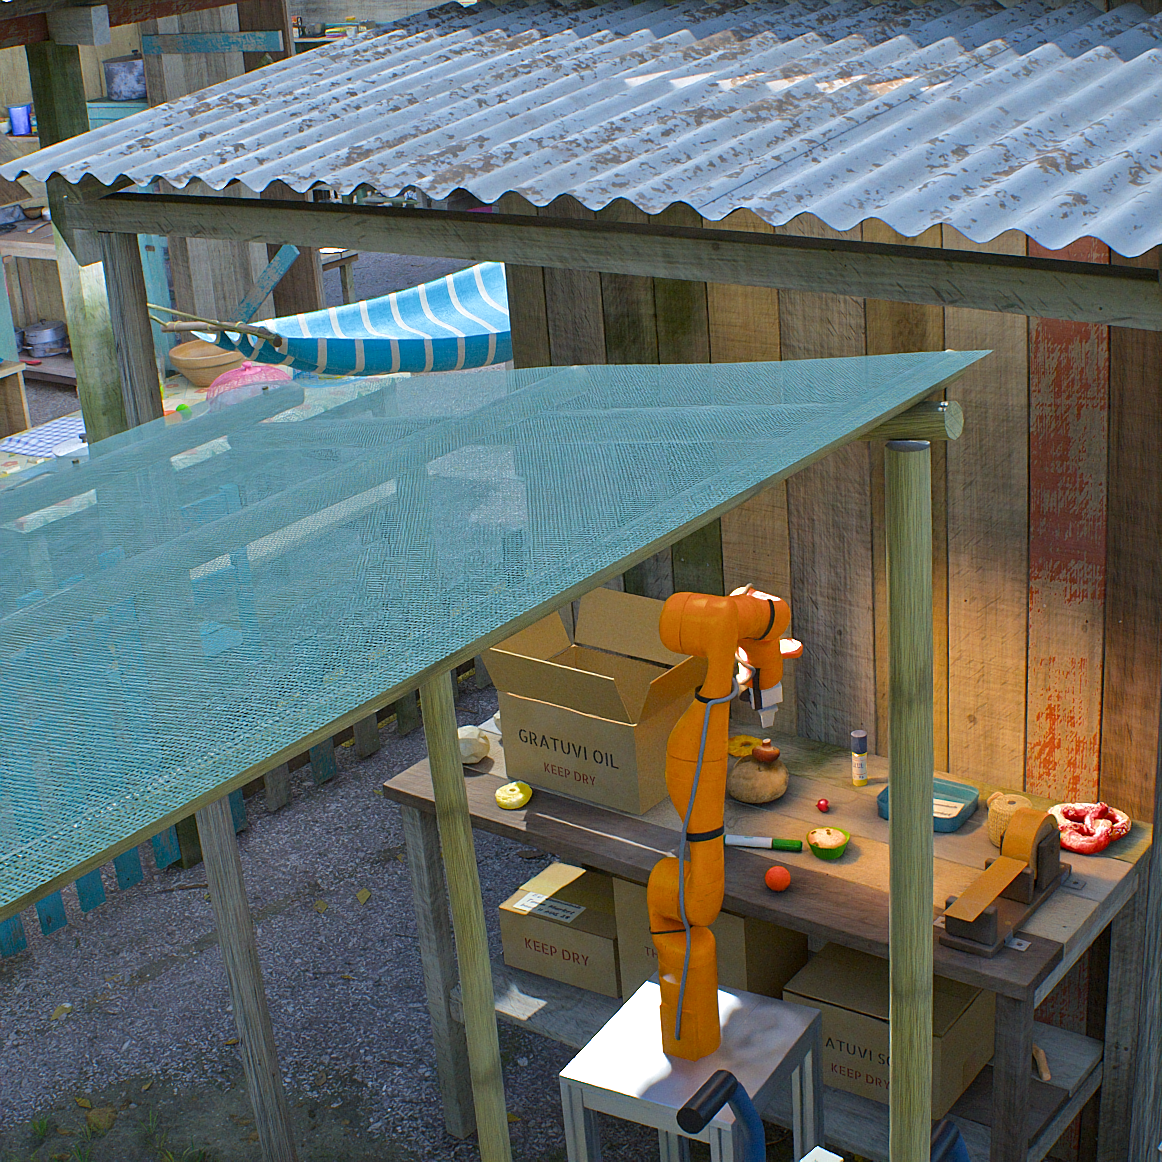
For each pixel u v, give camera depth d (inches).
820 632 140.26
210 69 307.81
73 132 171.12
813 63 104.12
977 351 59.23
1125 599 123.50
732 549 142.65
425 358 204.56
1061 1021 138.69
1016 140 84.06
